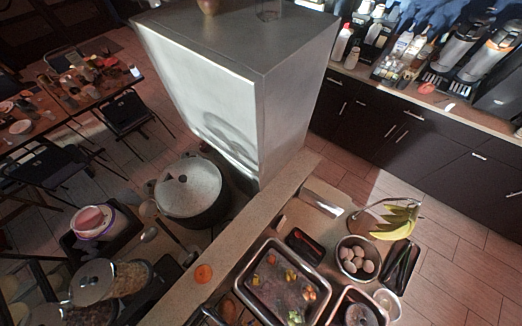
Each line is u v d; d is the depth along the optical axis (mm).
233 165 755
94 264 484
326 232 905
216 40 402
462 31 1209
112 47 3633
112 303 630
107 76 1920
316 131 2291
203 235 913
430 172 1692
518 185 1328
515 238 1602
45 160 1419
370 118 1711
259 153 531
